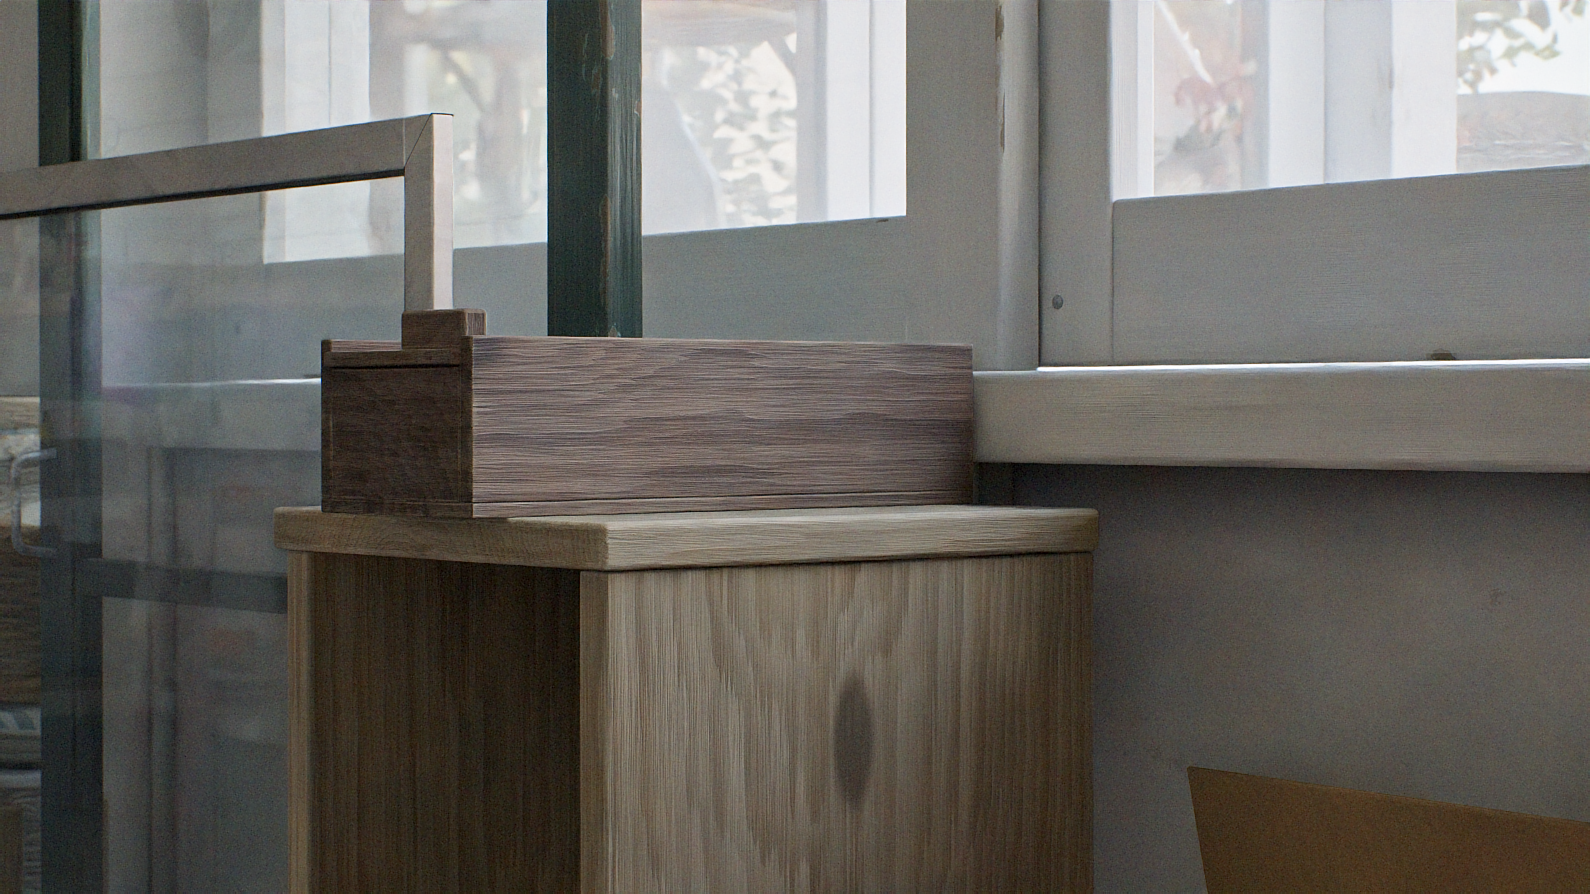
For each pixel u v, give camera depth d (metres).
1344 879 1.233
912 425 1.351
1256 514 1.336
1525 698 1.226
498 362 1.205
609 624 1.162
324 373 1.271
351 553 1.300
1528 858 1.148
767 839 1.209
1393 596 1.277
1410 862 1.200
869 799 1.241
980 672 1.278
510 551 1.203
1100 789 1.410
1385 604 1.281
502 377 1.206
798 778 1.219
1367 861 1.220
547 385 1.220
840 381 1.323
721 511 1.279
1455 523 1.252
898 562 1.250
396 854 1.360
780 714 1.213
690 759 1.186
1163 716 1.379
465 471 1.200
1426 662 1.264
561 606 1.413
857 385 1.329
